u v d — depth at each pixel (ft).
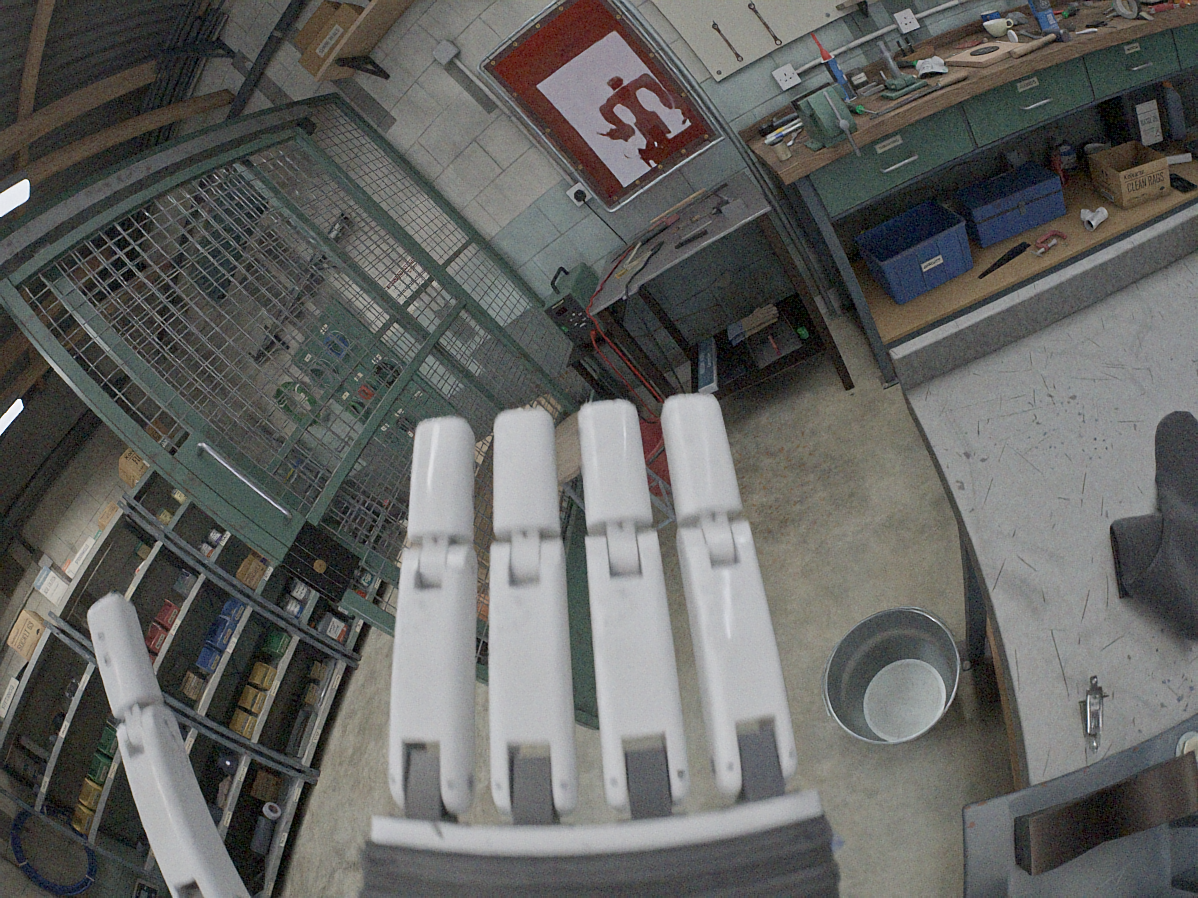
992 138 2.688
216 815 5.492
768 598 4.429
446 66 4.744
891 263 4.366
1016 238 3.808
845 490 4.574
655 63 4.358
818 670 3.581
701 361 6.561
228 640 7.389
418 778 0.225
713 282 6.681
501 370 8.530
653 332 7.501
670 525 6.084
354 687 8.937
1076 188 3.295
